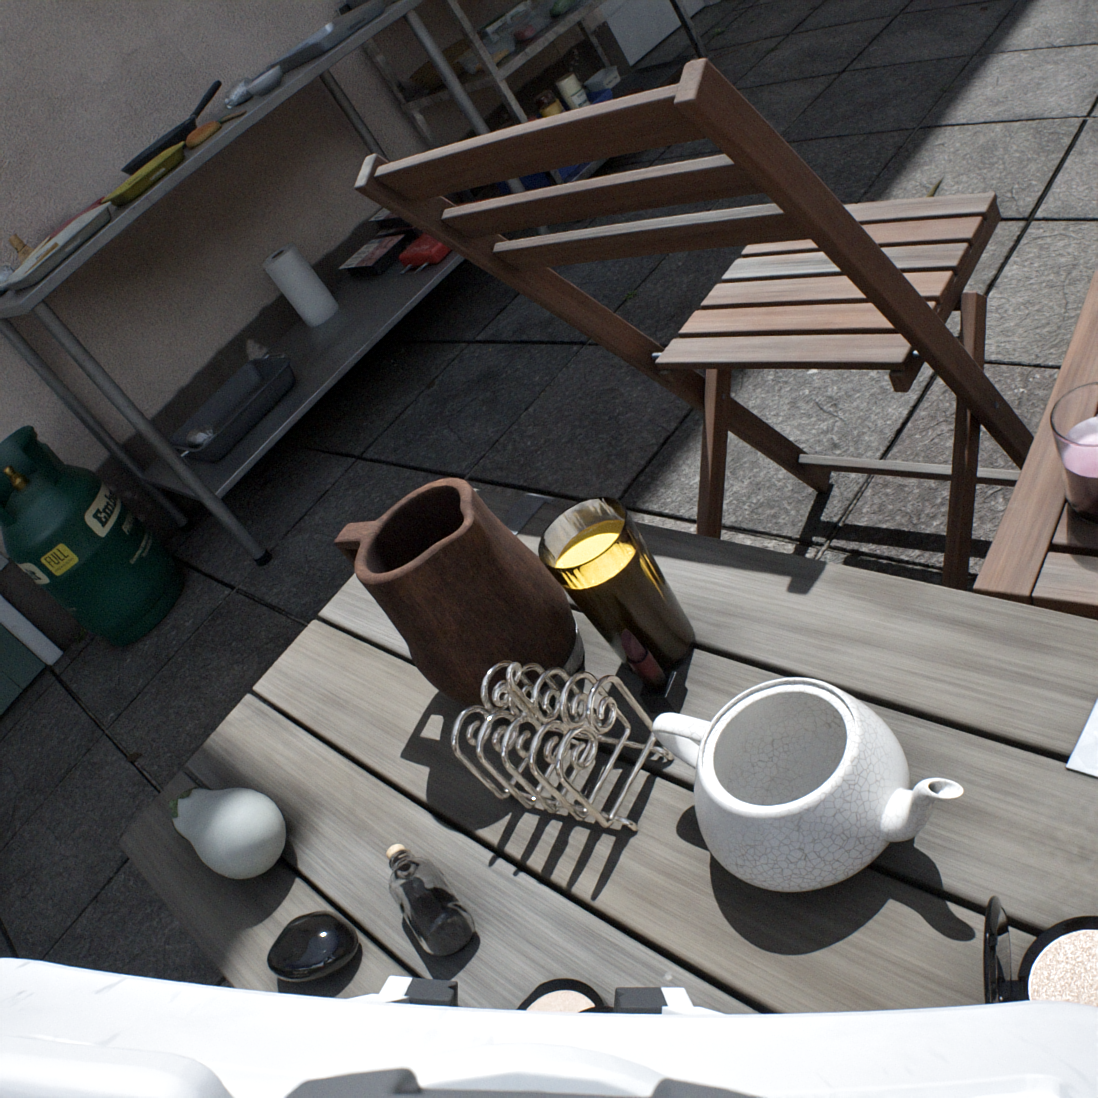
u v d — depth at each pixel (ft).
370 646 3.184
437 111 10.447
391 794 2.643
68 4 7.772
